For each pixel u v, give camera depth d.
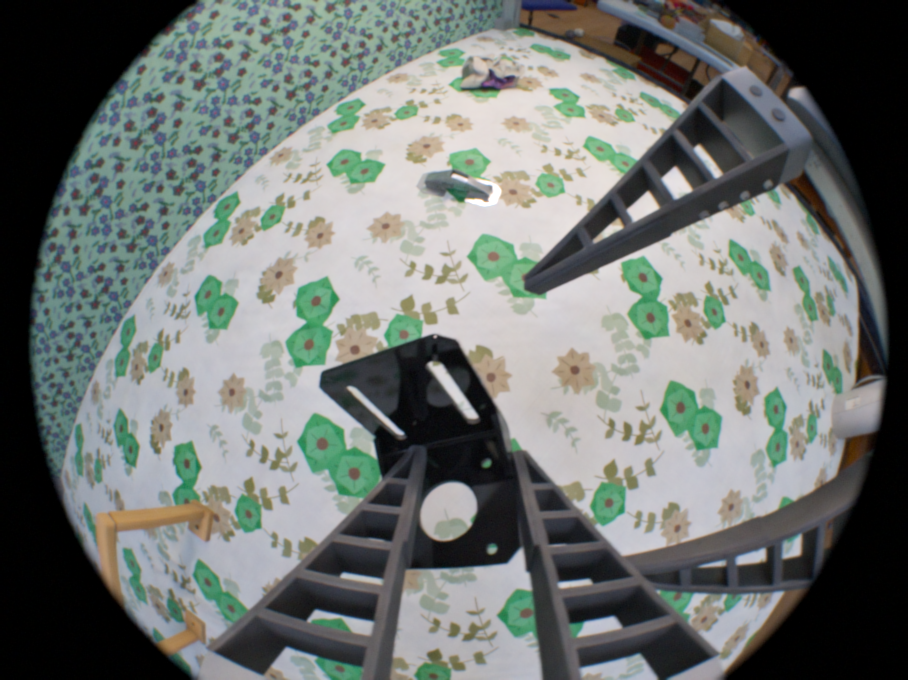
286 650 0.266
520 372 0.375
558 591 0.053
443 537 0.322
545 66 0.579
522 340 0.386
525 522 0.081
